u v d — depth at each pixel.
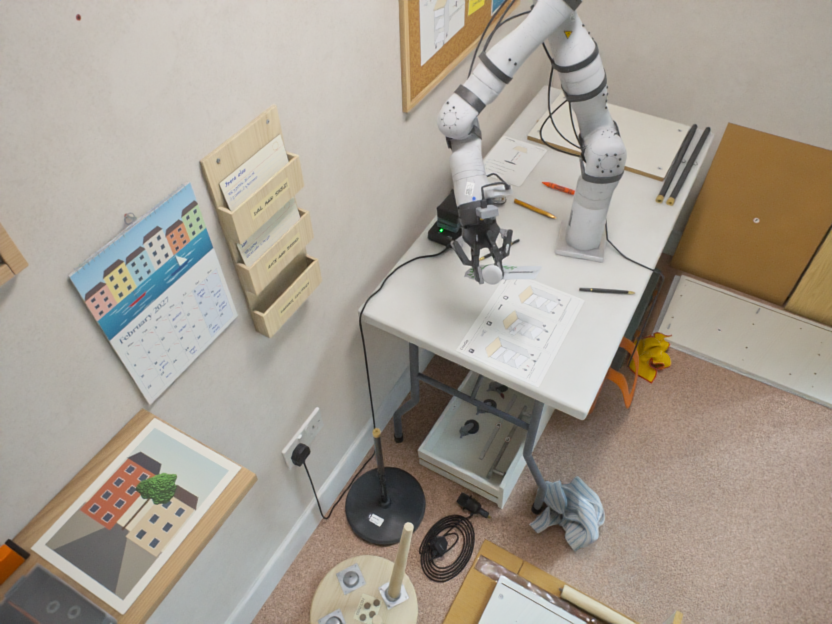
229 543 1.512
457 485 2.038
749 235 2.423
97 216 0.830
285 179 1.101
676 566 1.874
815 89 2.020
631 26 2.173
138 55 0.794
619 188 1.883
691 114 2.274
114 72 0.773
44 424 0.883
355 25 1.175
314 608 1.778
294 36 1.038
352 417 1.913
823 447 2.125
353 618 1.761
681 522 1.959
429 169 1.724
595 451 2.116
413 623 1.753
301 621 1.777
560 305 1.585
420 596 1.820
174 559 0.889
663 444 2.133
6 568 0.862
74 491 0.954
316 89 1.144
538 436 2.113
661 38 2.150
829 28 1.891
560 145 1.995
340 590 1.809
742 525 1.953
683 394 2.261
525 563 1.874
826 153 2.129
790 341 2.390
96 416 0.965
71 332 0.864
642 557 1.891
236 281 1.148
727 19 2.011
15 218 0.732
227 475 0.969
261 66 0.996
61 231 0.791
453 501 2.004
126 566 0.881
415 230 1.798
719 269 2.566
